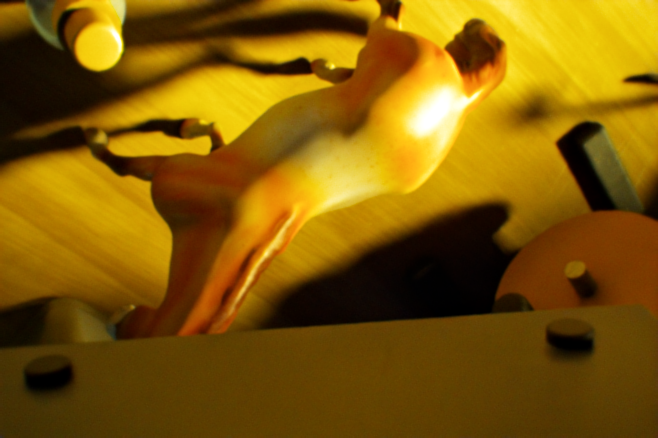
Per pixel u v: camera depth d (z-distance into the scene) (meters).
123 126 0.444
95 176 0.451
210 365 0.116
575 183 0.576
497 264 0.584
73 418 0.105
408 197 0.531
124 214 0.467
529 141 0.545
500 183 0.552
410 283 0.564
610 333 0.118
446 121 0.364
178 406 0.106
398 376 0.110
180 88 0.445
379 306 0.564
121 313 0.368
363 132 0.350
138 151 0.453
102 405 0.108
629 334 0.117
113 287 0.486
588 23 0.519
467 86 0.371
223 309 0.335
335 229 0.522
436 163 0.371
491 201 0.556
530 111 0.534
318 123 0.354
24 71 0.413
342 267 0.538
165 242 0.484
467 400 0.103
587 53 0.529
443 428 0.098
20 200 0.443
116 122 0.442
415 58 0.361
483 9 0.488
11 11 0.399
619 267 0.511
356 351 0.117
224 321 0.335
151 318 0.342
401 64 0.360
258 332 0.125
